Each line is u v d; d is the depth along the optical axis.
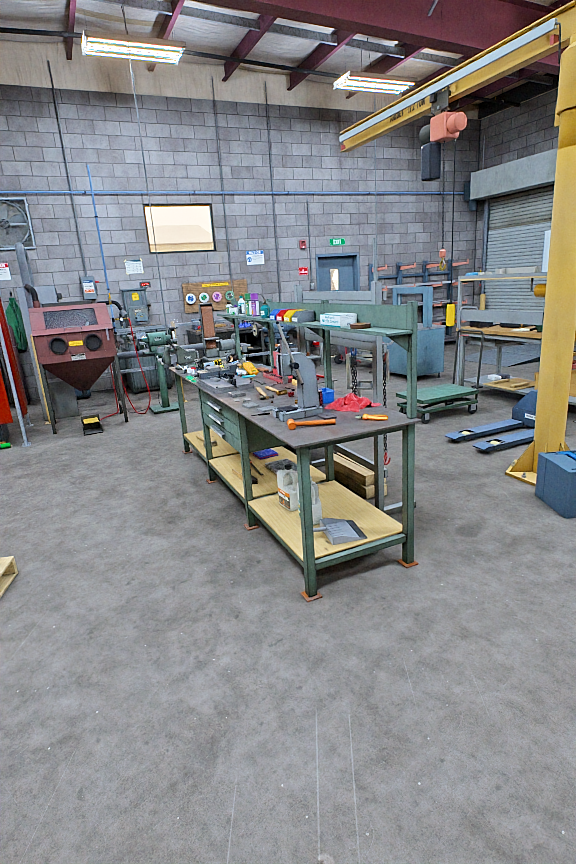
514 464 4.244
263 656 2.336
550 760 1.756
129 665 2.338
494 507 3.614
